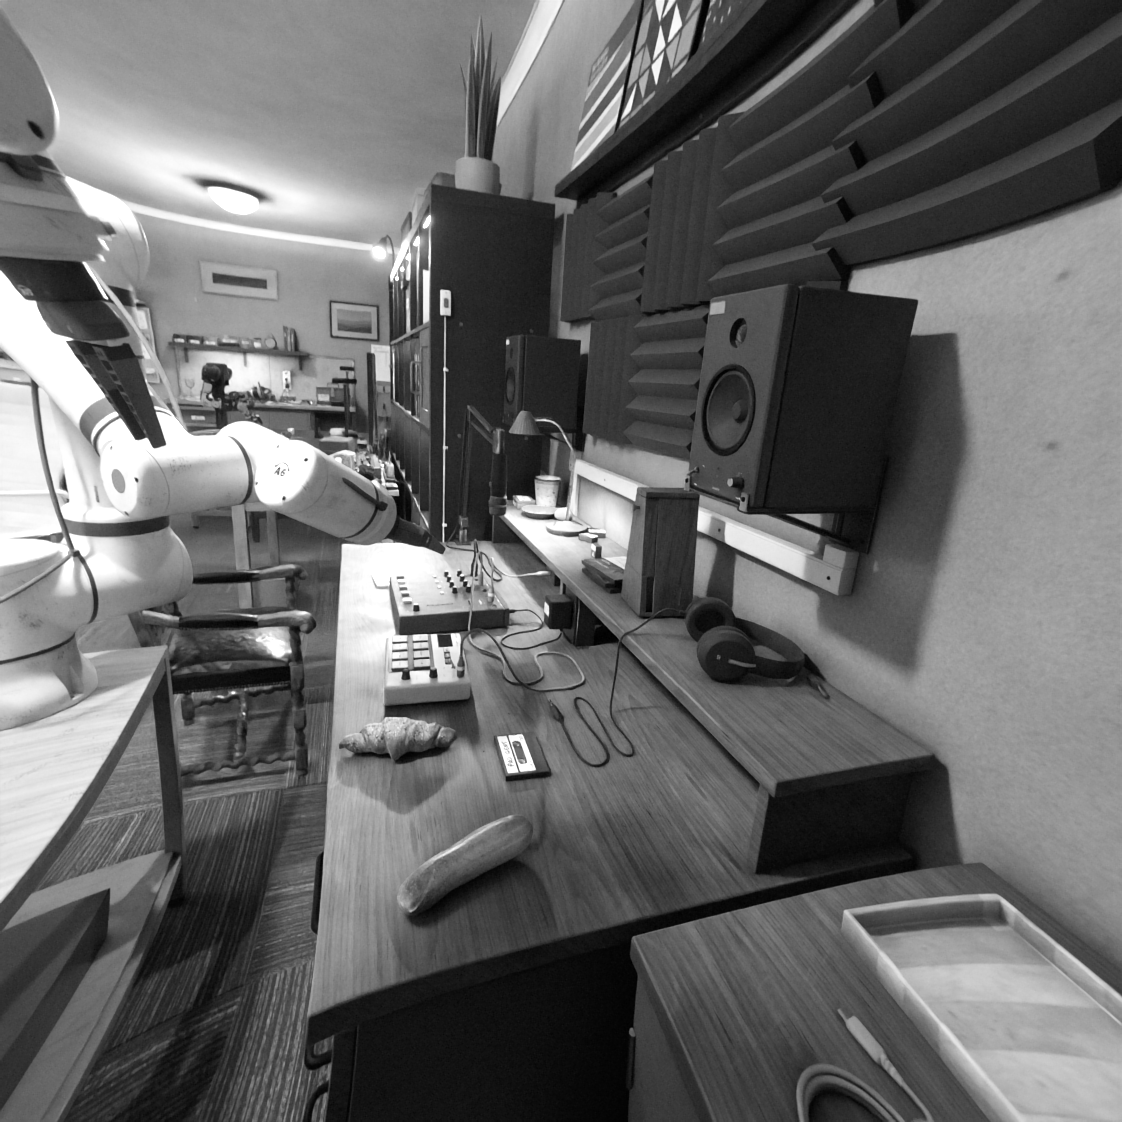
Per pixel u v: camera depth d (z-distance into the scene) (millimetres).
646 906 657
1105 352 589
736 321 718
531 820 772
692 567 1078
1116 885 615
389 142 3191
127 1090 1213
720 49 995
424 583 1461
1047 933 624
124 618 2998
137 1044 1262
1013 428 648
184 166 4038
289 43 2433
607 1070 697
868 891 626
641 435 1367
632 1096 579
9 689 1047
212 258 5516
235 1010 1281
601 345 1591
